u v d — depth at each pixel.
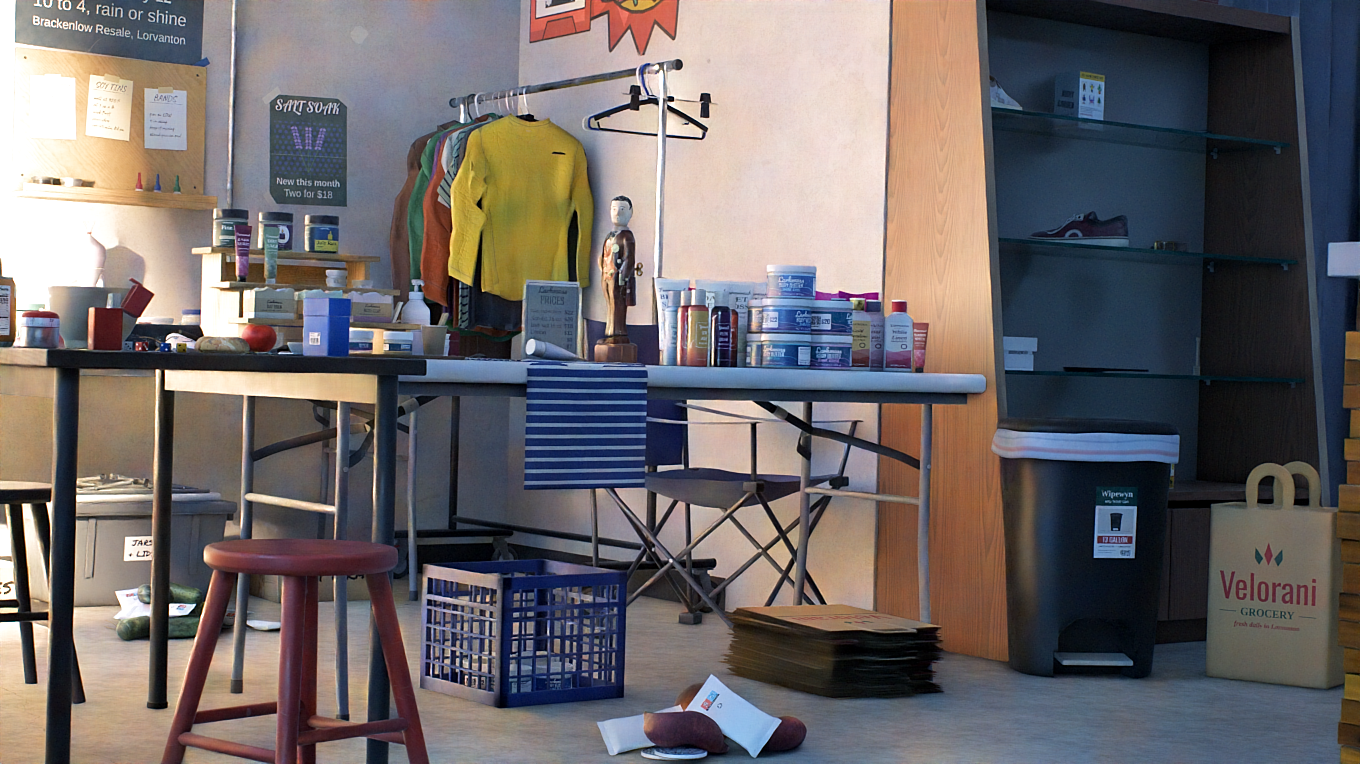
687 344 4.925
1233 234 6.657
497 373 4.456
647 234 6.996
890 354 5.372
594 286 7.250
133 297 3.476
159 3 6.920
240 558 3.193
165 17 6.933
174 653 5.343
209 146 7.029
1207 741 4.467
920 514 5.215
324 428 7.172
